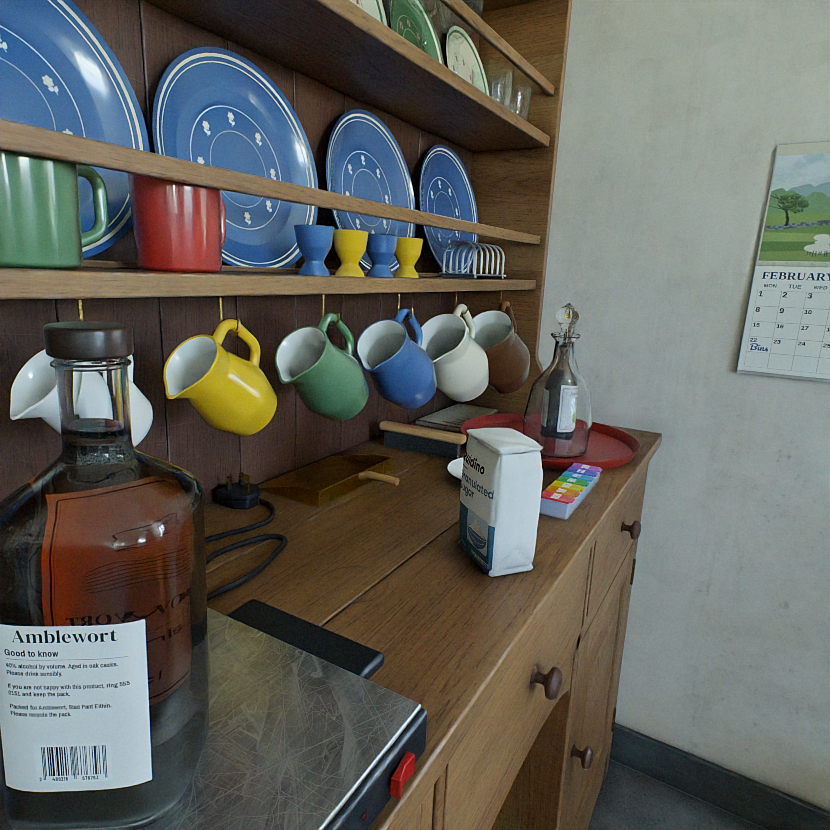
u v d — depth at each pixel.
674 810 1.375
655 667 1.415
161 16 0.649
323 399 0.703
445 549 0.702
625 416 1.346
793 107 1.100
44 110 0.547
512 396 1.374
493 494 0.622
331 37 0.698
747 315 1.184
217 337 0.571
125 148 0.453
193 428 0.766
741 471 1.247
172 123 0.659
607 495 0.900
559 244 1.352
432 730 0.428
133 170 0.461
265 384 0.595
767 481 1.226
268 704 0.384
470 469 0.661
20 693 0.271
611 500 0.881
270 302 0.851
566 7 1.174
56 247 0.440
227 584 0.595
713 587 1.316
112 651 0.269
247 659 0.426
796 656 1.258
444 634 0.539
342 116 0.897
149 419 0.494
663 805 1.386
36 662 0.267
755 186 1.148
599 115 1.264
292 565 0.650
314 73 0.830
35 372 0.458
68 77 0.565
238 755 0.344
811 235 1.114
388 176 1.035
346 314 1.010
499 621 0.563
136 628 0.270
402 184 1.061
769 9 1.094
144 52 0.638
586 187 1.302
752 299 1.175
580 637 0.901
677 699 1.402
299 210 0.827
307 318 0.925
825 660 1.233
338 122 0.890
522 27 1.222
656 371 1.295
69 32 0.559
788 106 1.103
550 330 1.398
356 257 0.793
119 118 0.599
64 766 0.280
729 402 1.235
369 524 0.761
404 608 0.577
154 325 0.695
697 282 1.225
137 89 0.637
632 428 1.342
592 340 1.353
